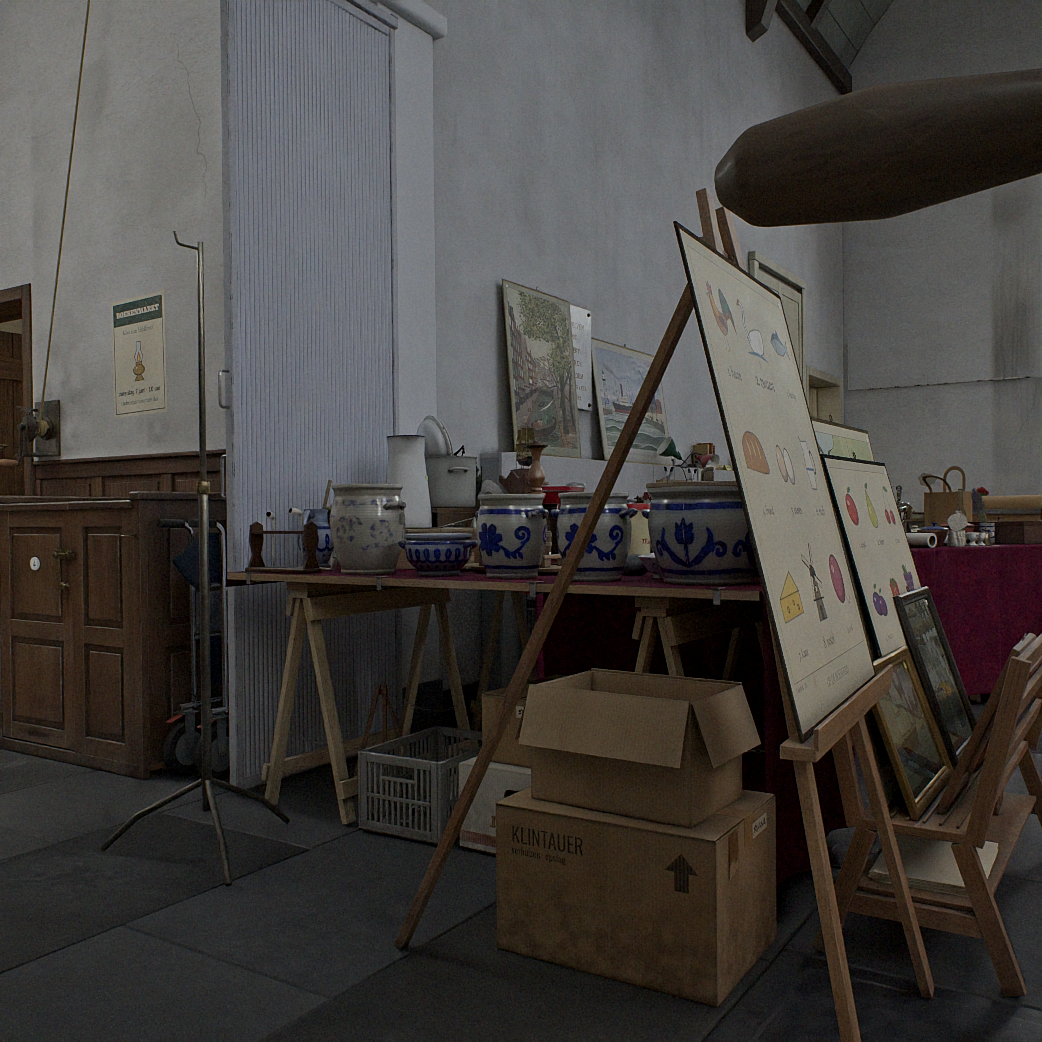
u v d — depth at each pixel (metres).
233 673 3.321
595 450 5.595
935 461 9.457
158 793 3.387
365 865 2.672
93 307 5.162
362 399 3.854
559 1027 1.820
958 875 2.092
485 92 4.706
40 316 5.421
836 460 2.439
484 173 4.696
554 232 5.231
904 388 9.601
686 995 1.917
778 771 2.331
